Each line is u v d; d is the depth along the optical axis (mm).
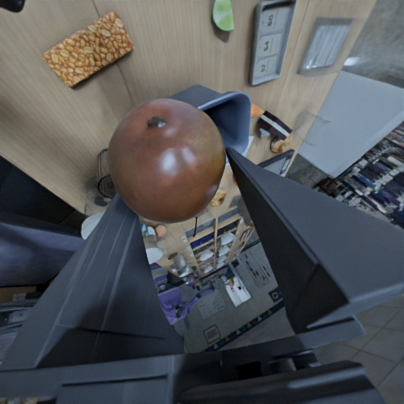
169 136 57
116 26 184
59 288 51
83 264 56
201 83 300
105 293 60
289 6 253
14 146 236
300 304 55
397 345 1818
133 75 243
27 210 1024
